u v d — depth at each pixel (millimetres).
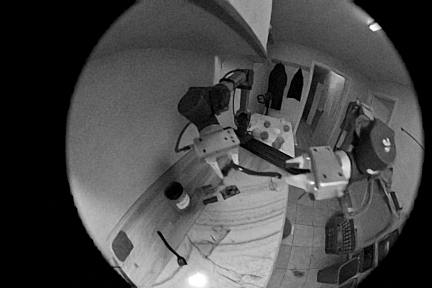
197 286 86
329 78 2228
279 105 2016
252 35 182
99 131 99
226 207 352
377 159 56
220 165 531
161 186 360
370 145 68
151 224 213
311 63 1394
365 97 1129
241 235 269
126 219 167
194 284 89
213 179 453
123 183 203
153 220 229
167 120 381
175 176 423
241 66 851
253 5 117
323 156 155
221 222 300
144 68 185
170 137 425
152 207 269
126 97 170
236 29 145
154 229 203
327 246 636
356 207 943
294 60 1497
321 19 356
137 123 245
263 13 184
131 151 239
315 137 2741
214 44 273
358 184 1139
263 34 273
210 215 315
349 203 1122
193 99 181
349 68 1041
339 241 588
